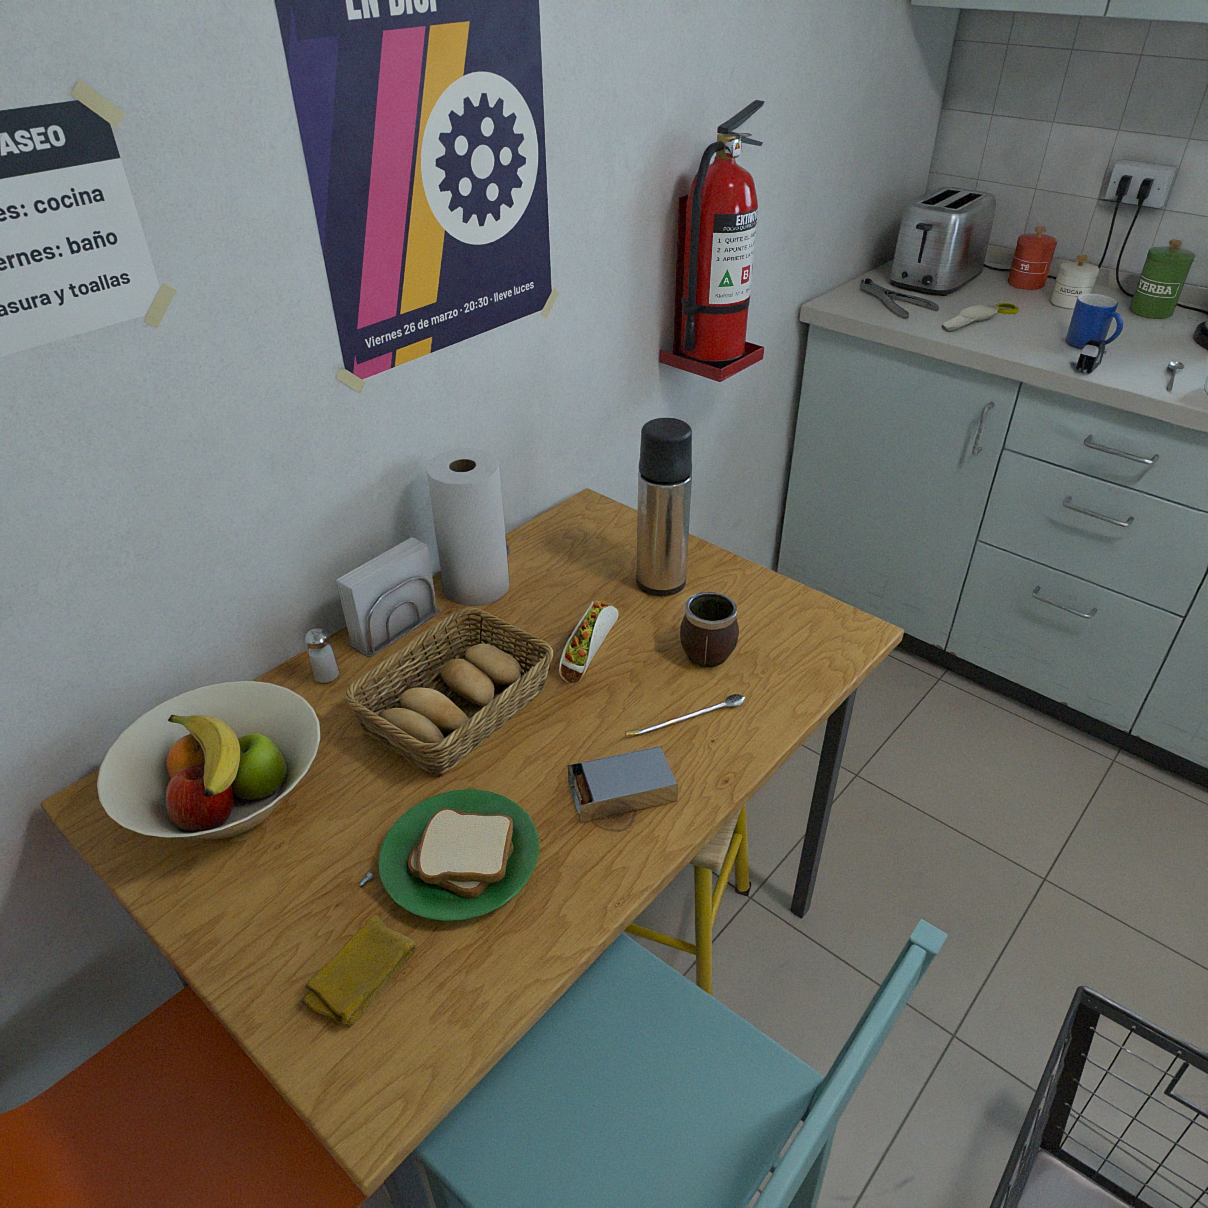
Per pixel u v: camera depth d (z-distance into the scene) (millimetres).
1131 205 2170
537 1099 1173
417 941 1019
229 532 1258
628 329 1741
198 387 1141
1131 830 2064
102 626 1171
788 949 1834
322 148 1139
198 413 1155
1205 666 1968
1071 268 2115
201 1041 1239
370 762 1231
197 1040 1241
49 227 950
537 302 1528
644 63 1497
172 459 1153
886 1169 1516
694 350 1790
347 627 1398
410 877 1074
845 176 2122
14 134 896
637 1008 1269
